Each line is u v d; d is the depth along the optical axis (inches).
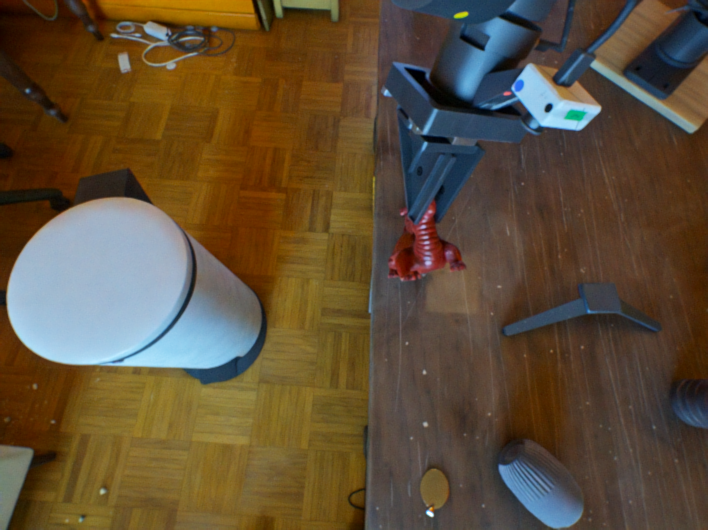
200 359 33.36
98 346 21.59
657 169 19.20
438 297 16.56
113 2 59.81
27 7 61.41
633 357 15.84
